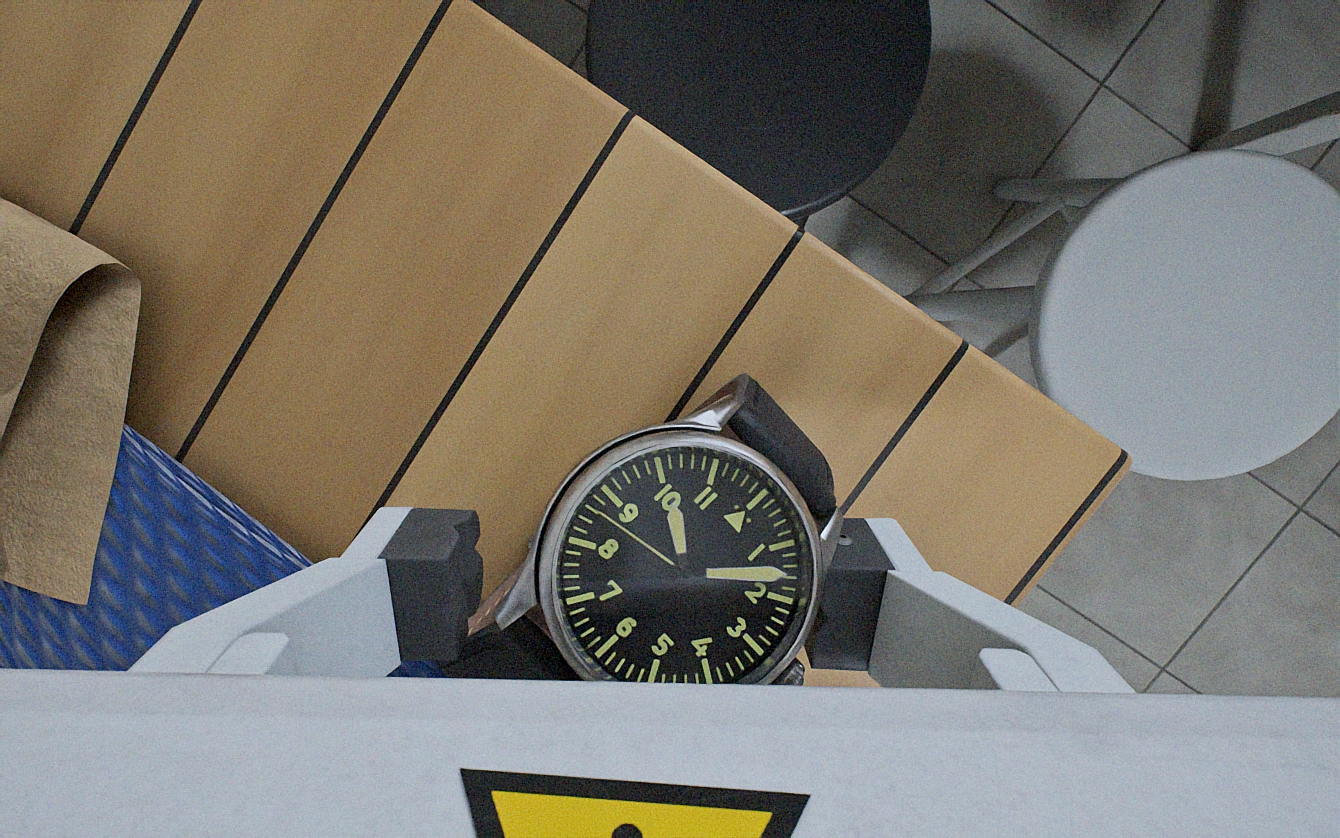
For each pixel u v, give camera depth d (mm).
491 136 133
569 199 135
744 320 137
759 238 135
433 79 132
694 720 52
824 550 88
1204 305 573
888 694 56
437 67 132
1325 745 51
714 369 139
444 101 133
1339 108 759
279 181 135
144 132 135
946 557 143
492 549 145
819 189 564
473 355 139
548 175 134
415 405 141
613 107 132
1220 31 952
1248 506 1044
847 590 91
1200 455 588
